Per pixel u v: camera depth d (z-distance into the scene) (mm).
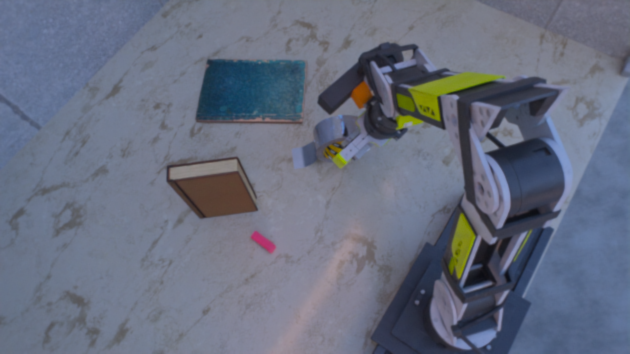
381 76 574
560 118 889
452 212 823
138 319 779
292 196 855
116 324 778
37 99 911
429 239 806
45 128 953
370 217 829
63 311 793
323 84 956
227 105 939
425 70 577
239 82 961
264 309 773
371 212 833
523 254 745
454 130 394
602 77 921
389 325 706
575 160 850
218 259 814
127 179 892
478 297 517
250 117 925
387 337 699
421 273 736
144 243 835
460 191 839
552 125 365
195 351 752
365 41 996
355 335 747
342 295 775
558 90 332
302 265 800
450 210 825
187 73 989
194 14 1059
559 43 962
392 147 885
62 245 843
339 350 739
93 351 762
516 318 699
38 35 845
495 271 539
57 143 936
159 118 946
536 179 350
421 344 678
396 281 779
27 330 783
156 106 959
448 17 1009
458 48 973
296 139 905
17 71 845
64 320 786
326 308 768
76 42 922
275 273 797
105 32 971
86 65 971
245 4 1062
